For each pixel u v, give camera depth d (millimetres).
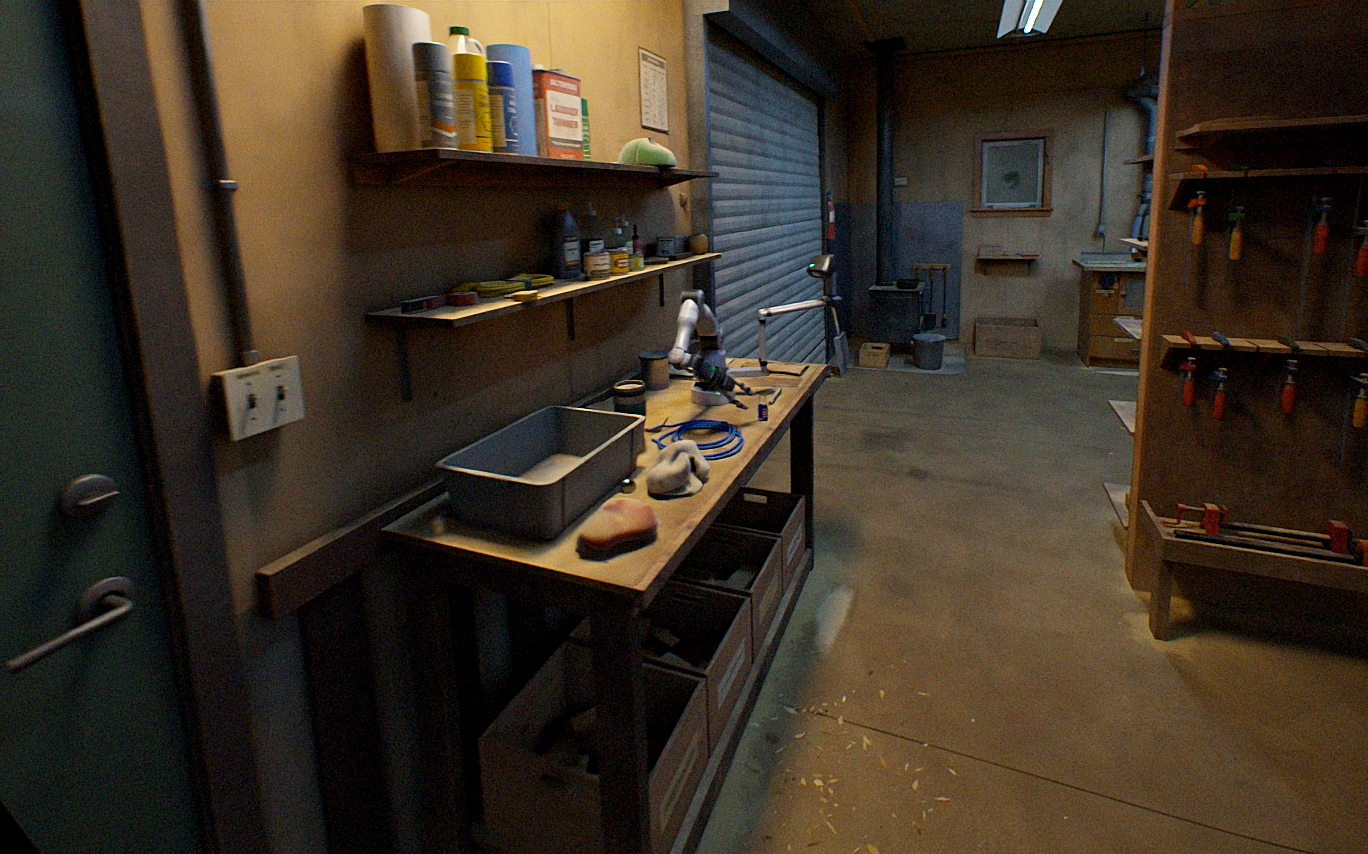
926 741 1696
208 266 989
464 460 1318
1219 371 2101
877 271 5847
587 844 1279
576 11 1903
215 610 998
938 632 2117
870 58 6158
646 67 2323
